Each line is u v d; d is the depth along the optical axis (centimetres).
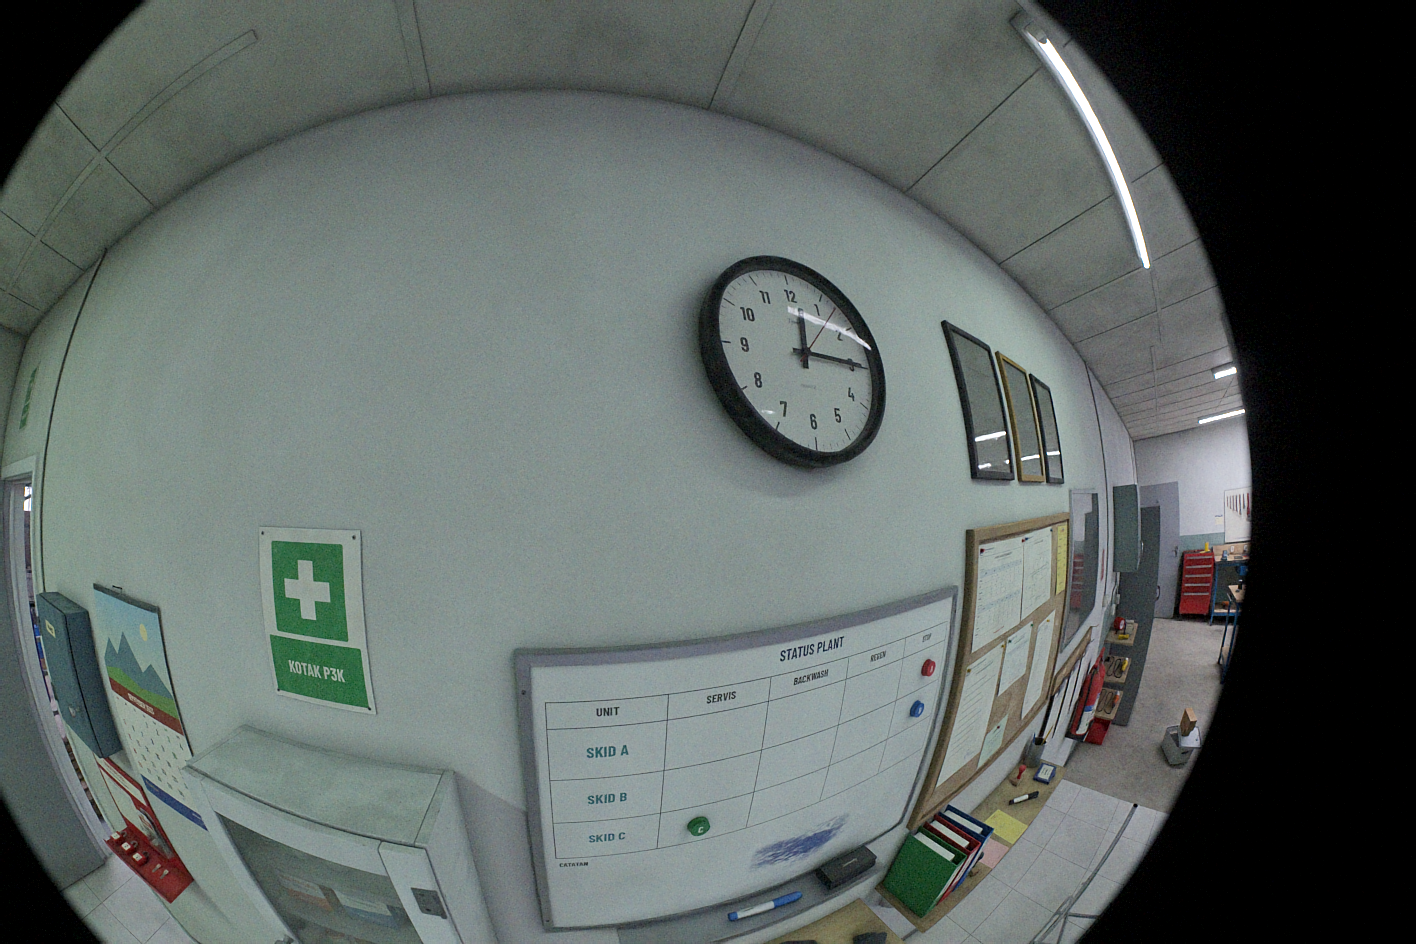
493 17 27.5
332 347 38.4
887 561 43.9
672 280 43.7
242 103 24.6
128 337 32.9
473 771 35.9
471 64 37.6
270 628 34.3
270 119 32.8
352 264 39.5
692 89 44.8
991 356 51.5
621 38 33.9
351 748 34.4
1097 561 62.6
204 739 30.3
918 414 47.1
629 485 40.7
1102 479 70.7
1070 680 52.2
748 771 38.0
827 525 43.1
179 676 30.9
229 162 37.4
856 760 39.8
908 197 55.9
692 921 32.9
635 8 26.9
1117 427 96.9
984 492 48.5
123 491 31.6
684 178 46.1
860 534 43.6
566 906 33.4
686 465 41.6
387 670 36.1
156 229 34.4
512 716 37.2
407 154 41.9
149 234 34.0
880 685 41.1
